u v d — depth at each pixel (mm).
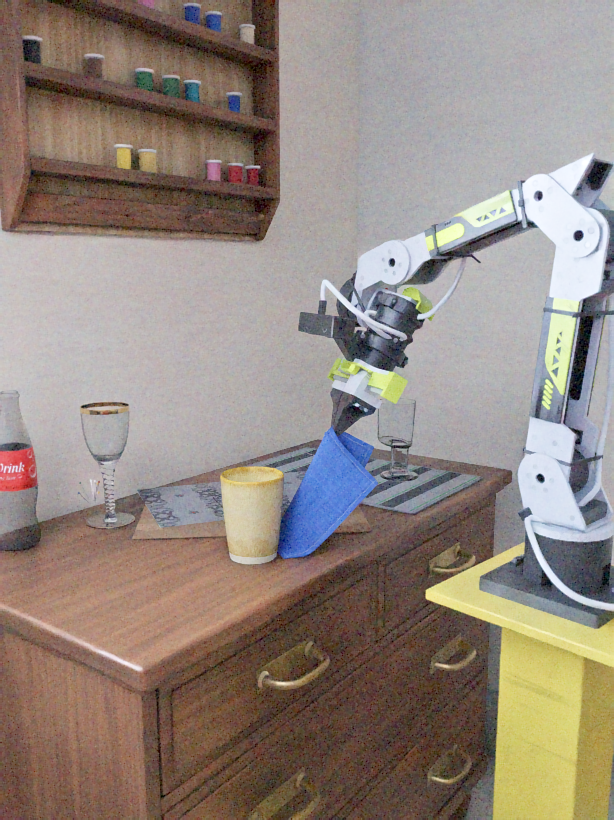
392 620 1139
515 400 1586
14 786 926
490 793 1611
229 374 1457
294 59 1509
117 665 733
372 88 1677
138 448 1294
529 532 838
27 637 843
